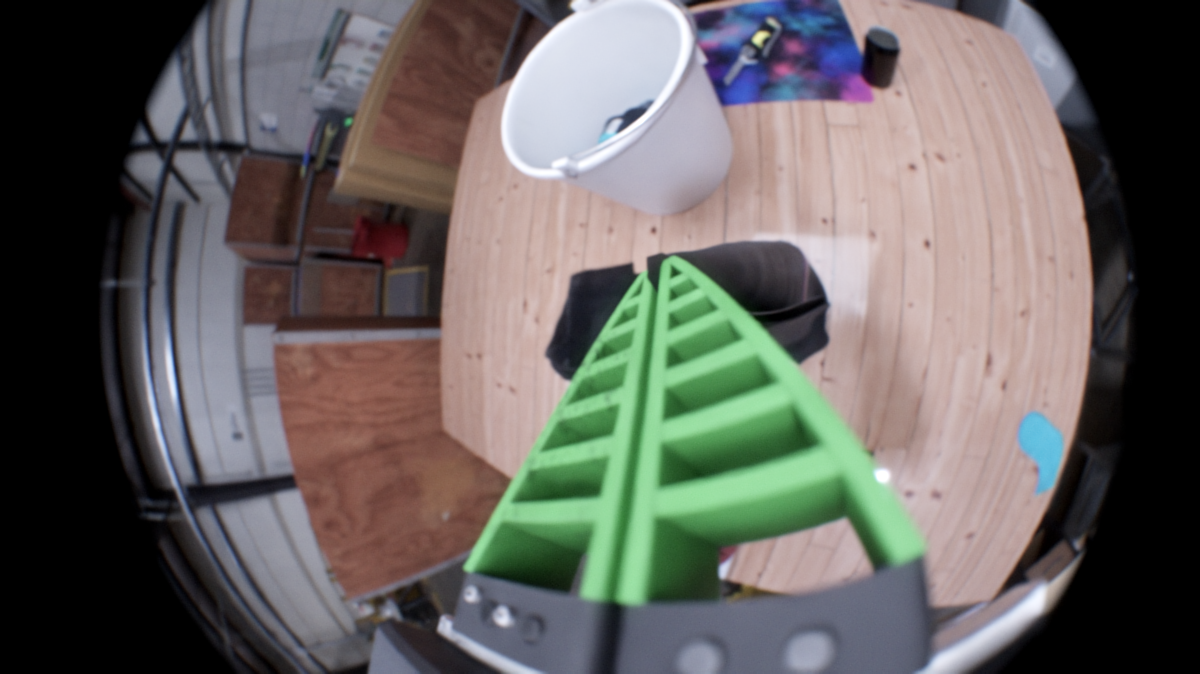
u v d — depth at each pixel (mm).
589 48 413
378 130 810
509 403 837
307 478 682
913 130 320
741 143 497
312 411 742
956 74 228
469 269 944
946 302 319
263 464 3868
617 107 560
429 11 774
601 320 639
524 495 52
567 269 715
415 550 1025
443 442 1223
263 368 4230
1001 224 240
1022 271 218
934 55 246
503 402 852
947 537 266
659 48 399
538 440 60
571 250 709
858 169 390
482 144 938
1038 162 147
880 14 287
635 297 84
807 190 442
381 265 3880
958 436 293
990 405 259
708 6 498
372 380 959
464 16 922
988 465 244
